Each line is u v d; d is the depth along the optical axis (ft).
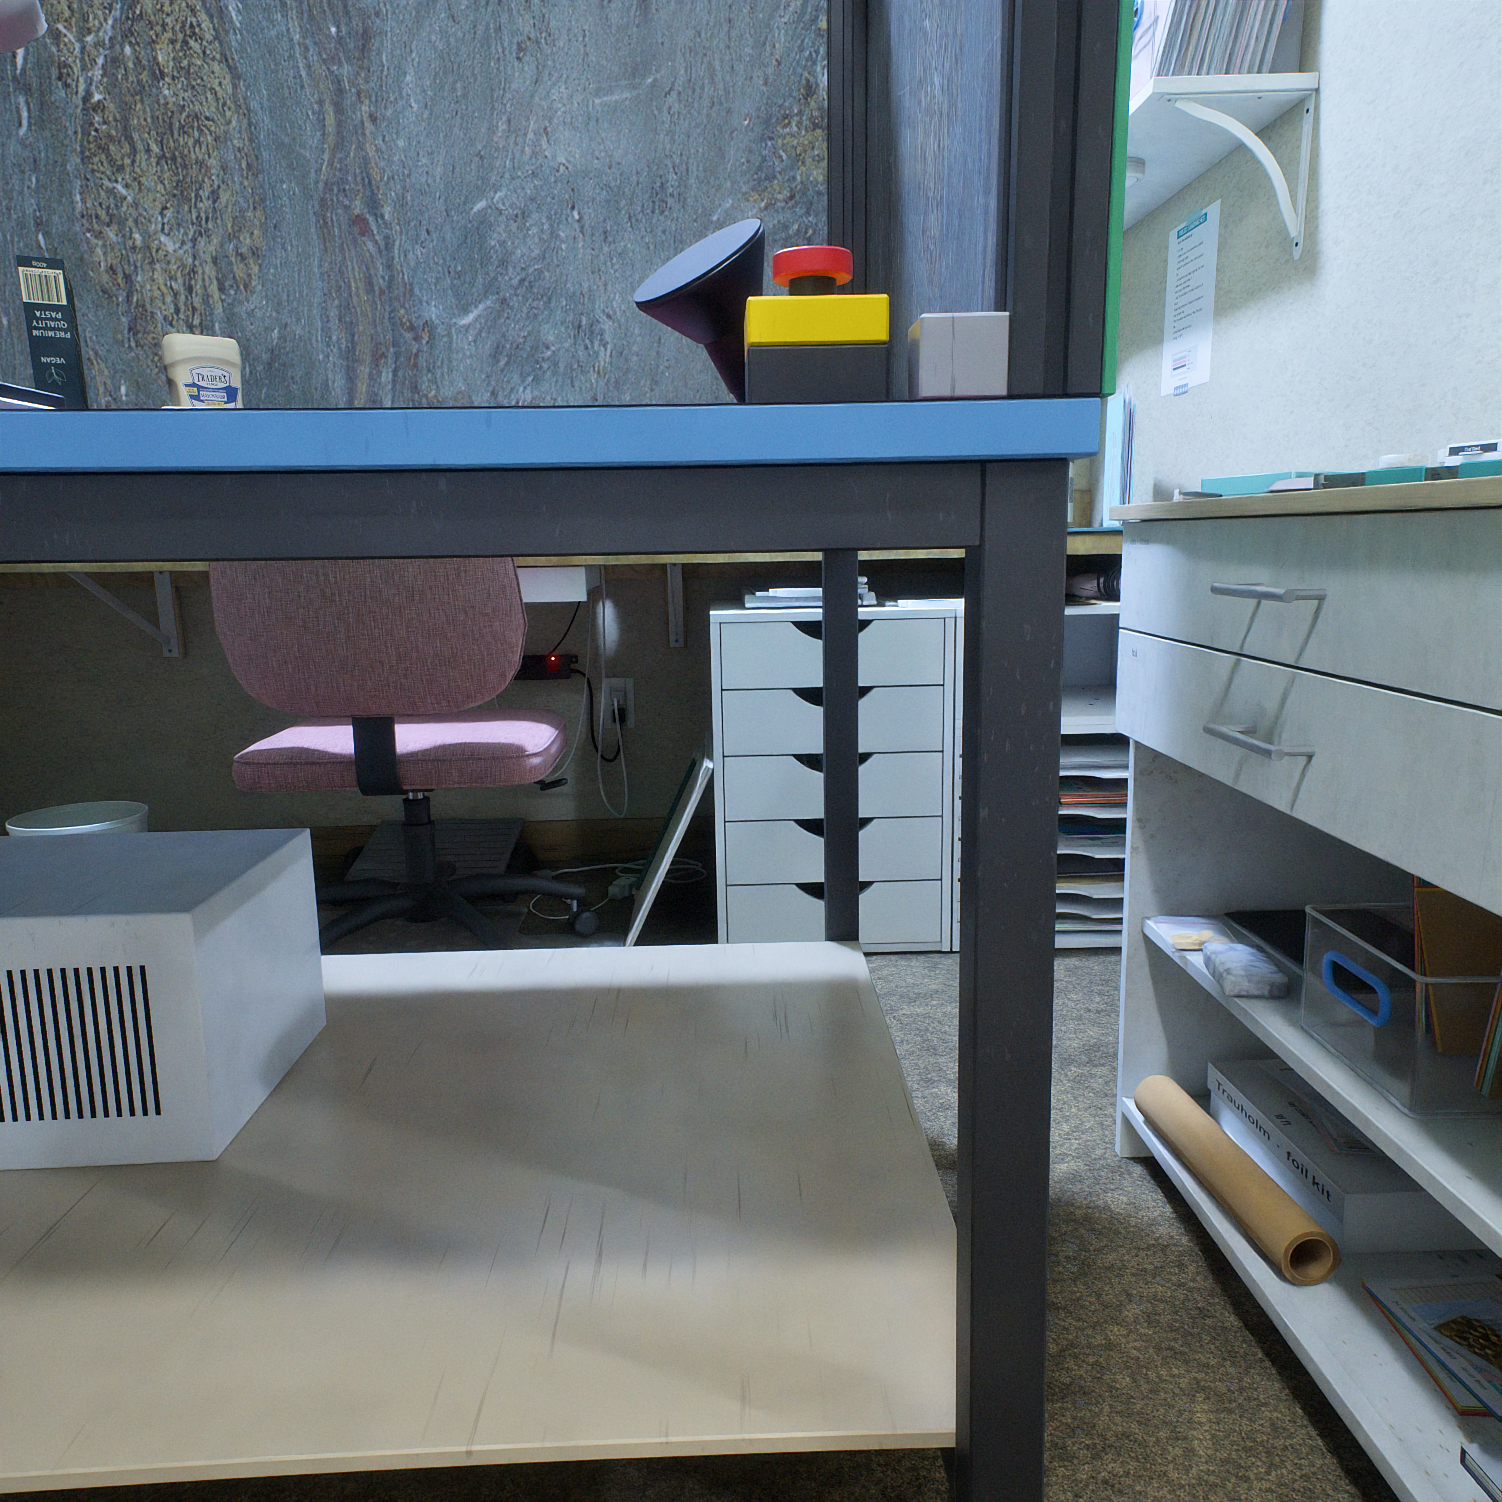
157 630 8.371
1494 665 2.255
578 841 8.960
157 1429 2.274
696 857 8.984
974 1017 1.939
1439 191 4.520
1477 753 2.309
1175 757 3.793
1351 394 5.126
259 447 1.713
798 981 4.401
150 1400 2.350
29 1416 2.322
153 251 4.445
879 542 1.791
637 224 4.466
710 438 1.726
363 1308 2.598
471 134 4.397
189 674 8.680
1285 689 3.059
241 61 4.337
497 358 4.540
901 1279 2.653
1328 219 5.302
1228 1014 4.530
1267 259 5.867
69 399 3.605
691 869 8.590
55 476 1.746
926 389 1.727
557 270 4.488
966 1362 2.086
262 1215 2.963
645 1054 3.810
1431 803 2.458
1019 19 1.653
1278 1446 3.199
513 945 7.128
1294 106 5.597
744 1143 3.246
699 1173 3.100
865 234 4.371
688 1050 3.833
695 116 4.404
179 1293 2.672
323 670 5.766
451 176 4.421
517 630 5.917
